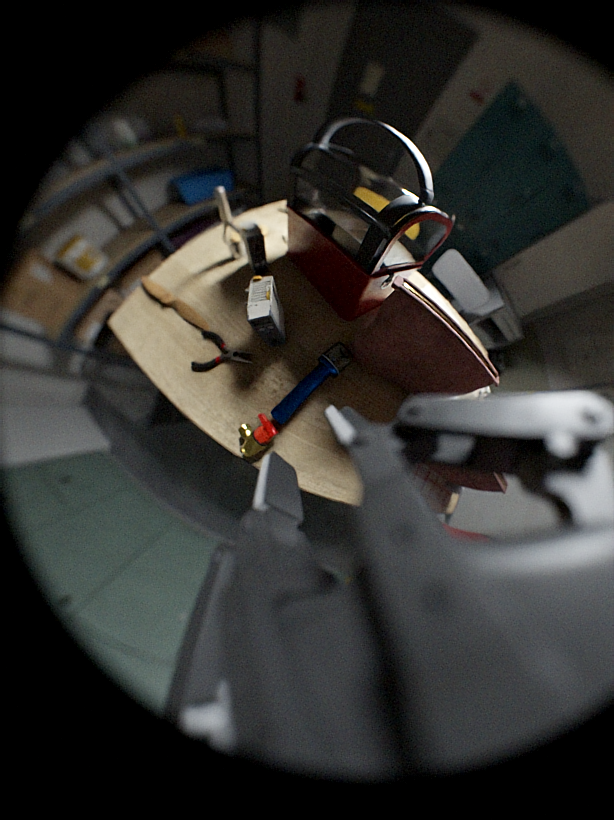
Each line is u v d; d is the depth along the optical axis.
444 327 0.131
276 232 0.209
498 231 0.518
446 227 0.125
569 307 0.714
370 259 0.140
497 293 0.681
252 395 0.178
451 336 0.140
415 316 0.129
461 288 0.678
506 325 0.764
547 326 0.989
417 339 0.153
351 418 0.066
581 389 0.538
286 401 0.180
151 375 0.079
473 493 1.025
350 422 0.063
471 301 0.704
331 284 0.215
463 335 0.146
